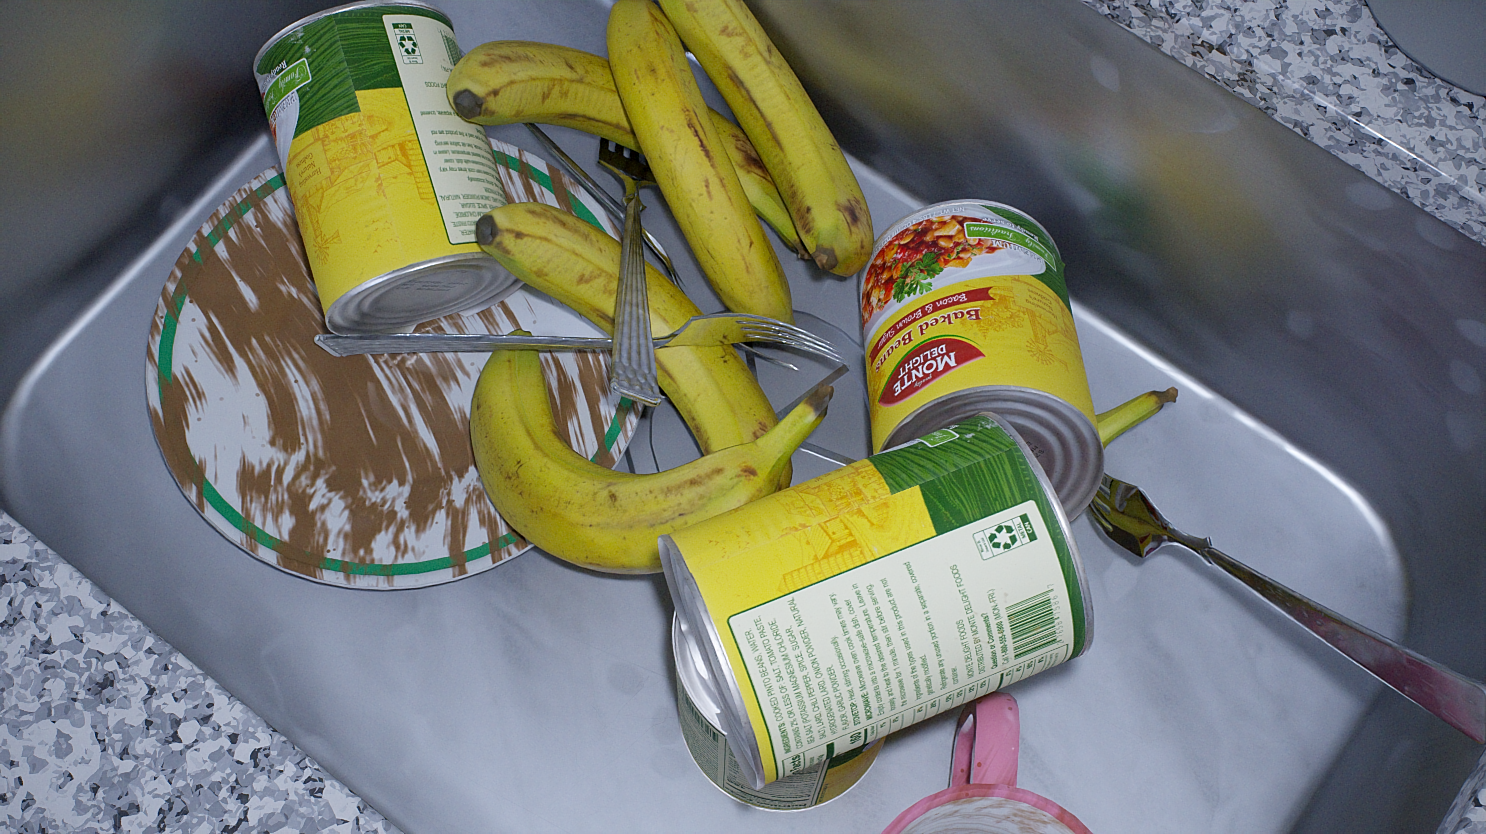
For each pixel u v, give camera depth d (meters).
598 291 0.614
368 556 0.623
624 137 0.671
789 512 0.475
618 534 0.574
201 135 0.672
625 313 0.587
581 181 0.669
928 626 0.461
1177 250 0.616
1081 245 0.652
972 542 0.464
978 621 0.464
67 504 0.643
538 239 0.595
